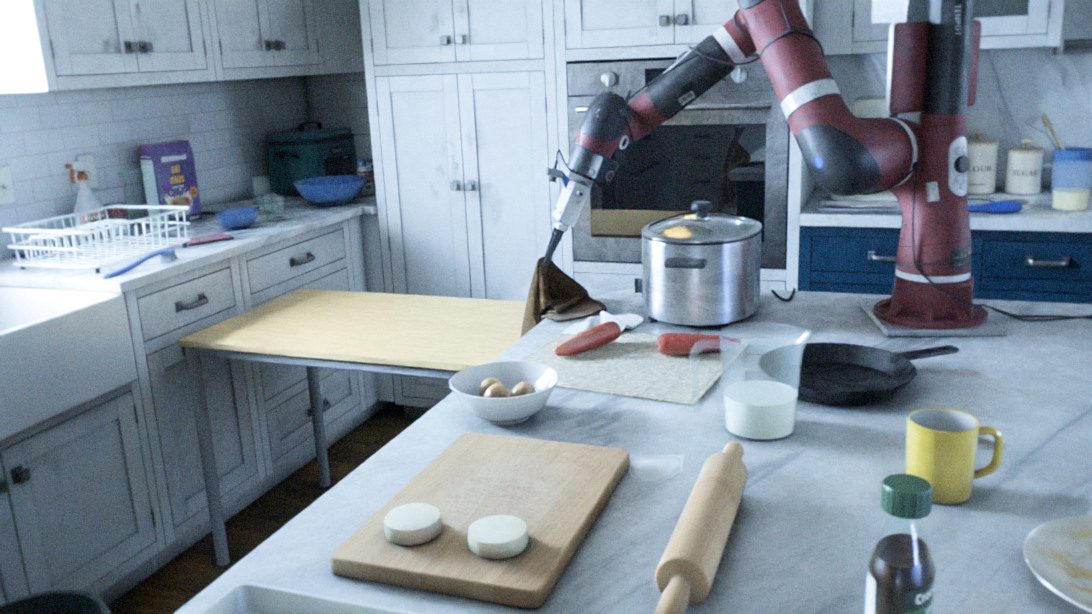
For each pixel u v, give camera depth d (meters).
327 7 3.830
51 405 2.280
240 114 3.870
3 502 2.215
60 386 2.302
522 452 1.256
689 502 1.043
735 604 0.932
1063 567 0.954
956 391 1.465
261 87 3.989
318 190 3.529
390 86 3.457
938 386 1.490
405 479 1.240
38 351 2.236
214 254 2.815
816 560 1.005
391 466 1.282
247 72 3.378
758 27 1.770
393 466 1.282
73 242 2.801
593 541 1.063
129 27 2.849
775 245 3.114
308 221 3.302
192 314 2.789
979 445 1.269
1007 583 0.948
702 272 1.793
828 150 1.681
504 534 0.999
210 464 2.727
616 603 0.942
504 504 1.113
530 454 1.249
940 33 1.669
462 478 1.186
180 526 2.787
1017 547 1.013
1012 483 1.158
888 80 1.674
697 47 1.993
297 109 4.238
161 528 2.713
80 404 2.365
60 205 3.052
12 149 2.875
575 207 1.937
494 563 0.984
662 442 1.322
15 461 2.240
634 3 3.080
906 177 1.745
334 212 3.476
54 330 2.277
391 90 3.460
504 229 3.456
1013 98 3.294
